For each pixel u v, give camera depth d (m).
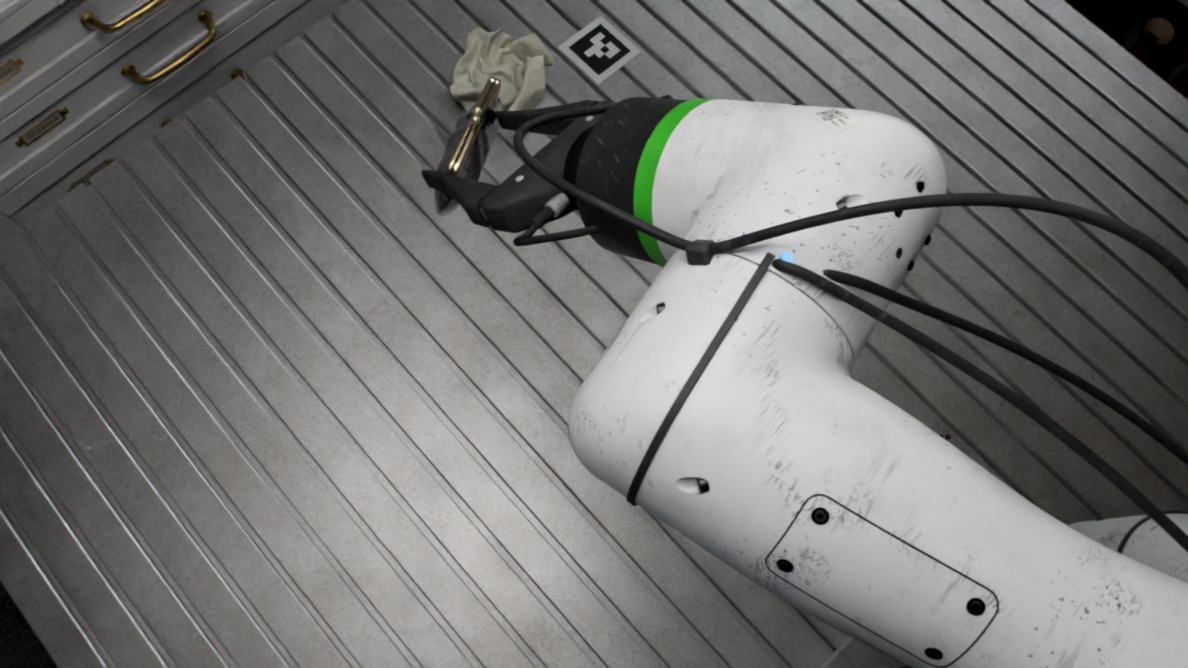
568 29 1.143
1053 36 1.166
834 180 0.375
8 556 0.898
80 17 0.983
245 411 0.959
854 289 0.370
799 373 0.354
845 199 0.376
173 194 1.045
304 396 0.966
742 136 0.413
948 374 1.007
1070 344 1.021
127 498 0.923
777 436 0.338
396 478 0.939
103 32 0.984
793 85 1.124
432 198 1.053
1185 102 1.138
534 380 0.981
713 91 1.117
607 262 1.032
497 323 1.002
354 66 1.113
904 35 1.159
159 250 1.020
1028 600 0.315
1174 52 1.981
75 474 0.929
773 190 0.381
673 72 1.132
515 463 0.949
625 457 0.362
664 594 0.909
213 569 0.902
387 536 0.919
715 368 0.350
